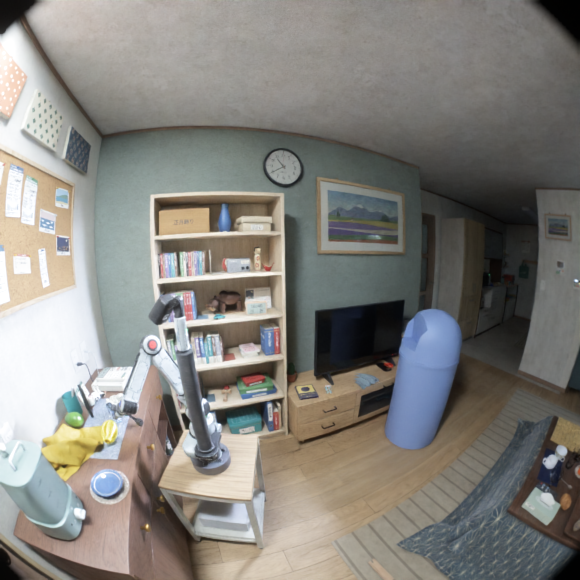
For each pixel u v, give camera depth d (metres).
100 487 0.415
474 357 2.762
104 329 1.411
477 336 3.496
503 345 2.960
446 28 0.344
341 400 1.638
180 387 0.738
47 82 0.324
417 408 1.399
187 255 1.360
